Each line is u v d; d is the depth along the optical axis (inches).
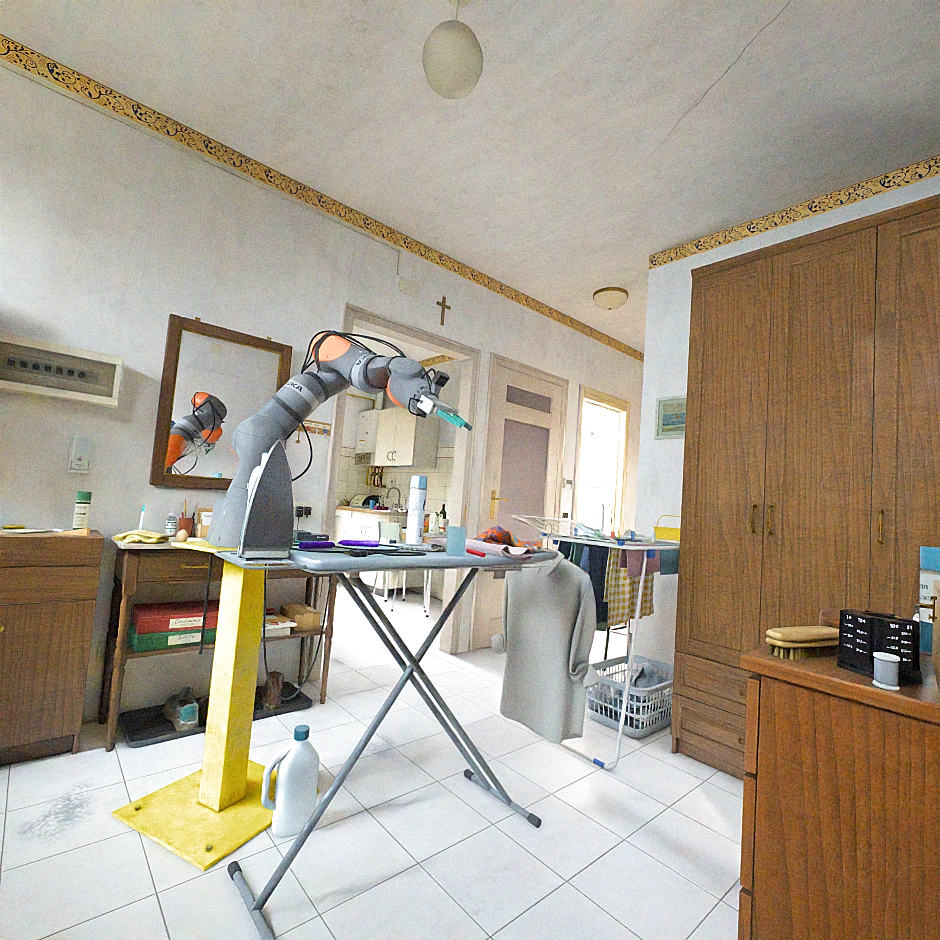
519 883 54.68
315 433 109.02
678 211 107.40
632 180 98.59
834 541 72.69
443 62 60.90
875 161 88.62
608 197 104.46
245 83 81.98
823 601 72.94
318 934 46.48
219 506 67.22
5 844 54.62
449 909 50.47
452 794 70.39
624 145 89.40
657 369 121.52
